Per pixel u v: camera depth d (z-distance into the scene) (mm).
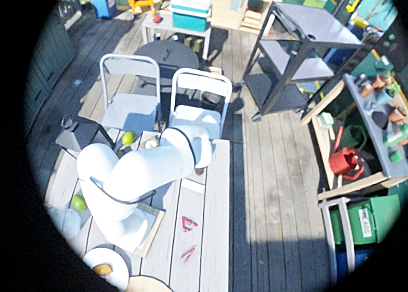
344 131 1712
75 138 567
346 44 1273
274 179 1662
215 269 629
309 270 1265
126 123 1188
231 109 2020
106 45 2186
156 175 306
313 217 1525
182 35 2602
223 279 614
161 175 318
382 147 1094
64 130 562
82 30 2267
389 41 1466
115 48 2187
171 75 1502
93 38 2216
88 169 315
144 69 1190
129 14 2668
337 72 1598
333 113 2193
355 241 1144
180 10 1593
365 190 1493
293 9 1397
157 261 606
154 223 666
